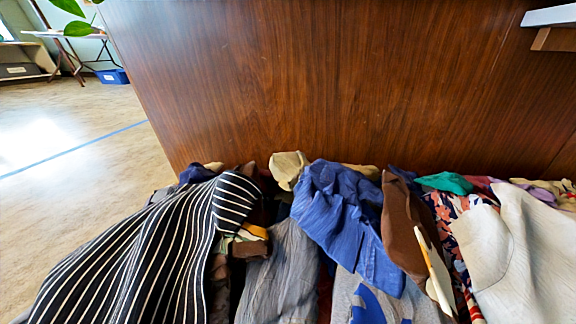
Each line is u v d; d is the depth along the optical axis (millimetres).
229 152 628
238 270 372
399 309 267
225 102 544
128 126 1362
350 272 276
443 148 612
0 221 645
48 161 957
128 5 434
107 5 435
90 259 283
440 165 645
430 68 494
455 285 341
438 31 454
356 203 366
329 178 420
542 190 503
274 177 443
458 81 510
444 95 528
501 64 488
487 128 576
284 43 469
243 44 471
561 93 523
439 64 489
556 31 425
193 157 639
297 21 446
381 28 452
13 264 527
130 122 1428
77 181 833
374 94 529
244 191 366
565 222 344
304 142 606
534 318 253
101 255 290
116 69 2697
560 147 606
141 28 456
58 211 689
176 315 255
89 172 891
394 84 515
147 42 471
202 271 270
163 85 522
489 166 646
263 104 546
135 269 266
